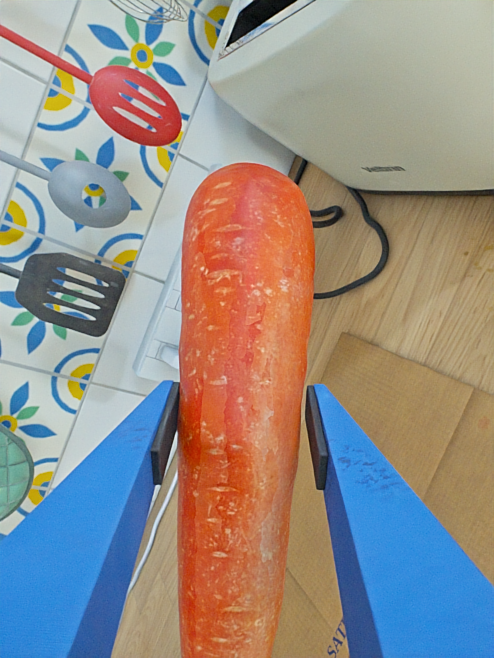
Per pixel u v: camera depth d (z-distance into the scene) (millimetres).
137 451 102
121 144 532
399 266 415
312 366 475
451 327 353
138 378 617
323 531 393
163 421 117
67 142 508
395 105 283
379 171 394
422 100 270
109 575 77
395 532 81
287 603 402
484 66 245
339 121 333
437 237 389
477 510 293
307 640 373
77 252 542
